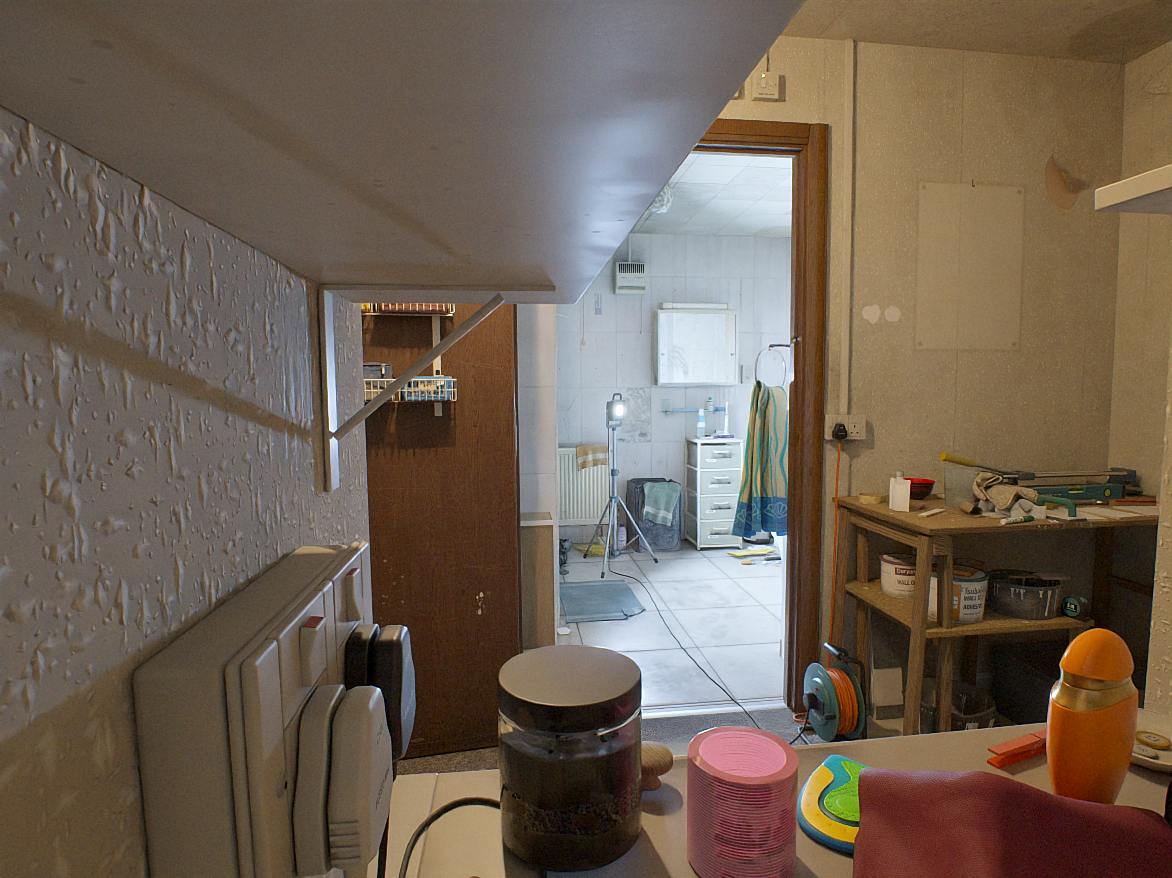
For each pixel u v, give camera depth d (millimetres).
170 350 197
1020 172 2314
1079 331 2394
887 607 2024
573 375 4946
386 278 335
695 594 3768
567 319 4907
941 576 1844
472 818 431
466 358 2033
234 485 242
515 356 2187
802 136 2190
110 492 166
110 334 167
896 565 2105
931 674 2341
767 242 5045
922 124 2255
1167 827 354
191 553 208
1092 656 396
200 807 175
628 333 4971
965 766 483
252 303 262
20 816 131
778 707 2407
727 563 4433
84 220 156
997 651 2308
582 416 4980
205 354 220
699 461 4712
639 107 134
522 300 423
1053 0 1945
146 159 159
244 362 253
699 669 2752
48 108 129
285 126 142
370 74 119
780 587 3883
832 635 2320
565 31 105
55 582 144
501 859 392
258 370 268
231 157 160
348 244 257
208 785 175
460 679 2107
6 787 128
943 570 1833
